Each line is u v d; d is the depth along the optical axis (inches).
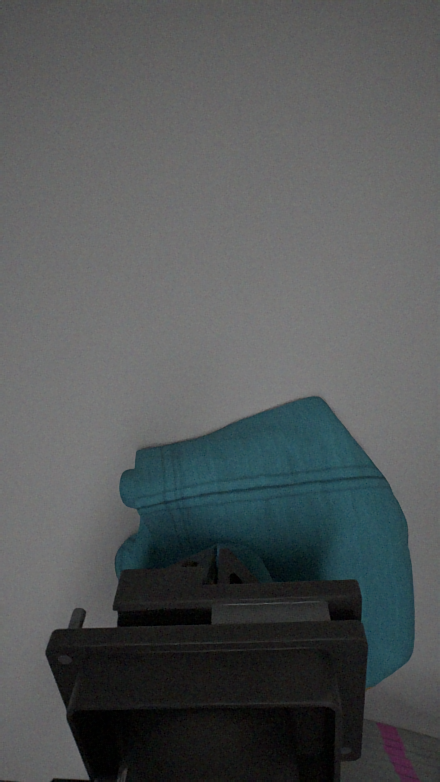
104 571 12.57
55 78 13.84
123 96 13.57
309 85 13.05
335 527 10.80
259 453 11.06
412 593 10.91
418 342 12.22
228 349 12.70
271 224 12.85
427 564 11.78
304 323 12.55
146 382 12.85
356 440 12.19
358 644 6.57
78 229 13.39
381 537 10.74
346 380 12.33
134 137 13.44
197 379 12.72
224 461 10.86
